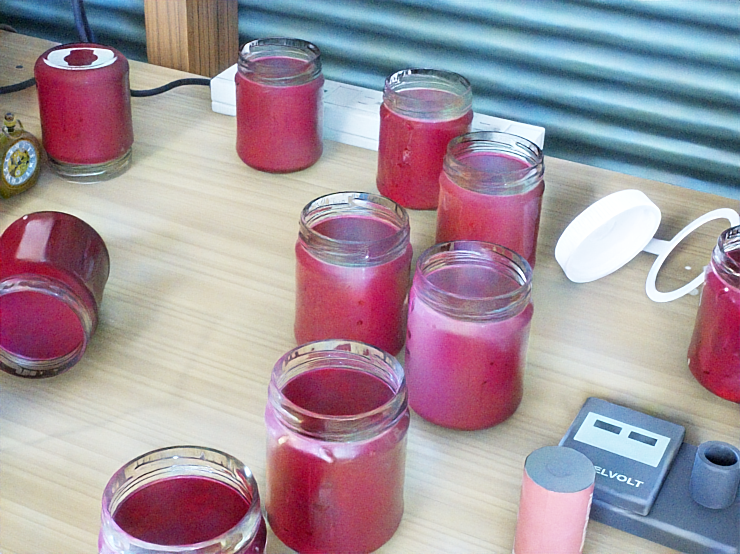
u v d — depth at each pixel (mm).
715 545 573
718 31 977
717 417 679
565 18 1023
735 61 976
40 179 892
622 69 1021
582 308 771
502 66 1074
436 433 657
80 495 604
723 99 996
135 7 1212
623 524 593
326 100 966
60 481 612
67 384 681
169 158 931
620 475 597
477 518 601
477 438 655
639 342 740
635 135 1047
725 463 601
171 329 732
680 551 585
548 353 726
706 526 583
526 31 1049
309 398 560
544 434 660
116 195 876
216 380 690
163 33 1099
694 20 978
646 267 818
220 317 745
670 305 778
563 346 733
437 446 648
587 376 708
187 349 715
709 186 1040
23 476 614
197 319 743
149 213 855
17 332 681
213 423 657
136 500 497
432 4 1070
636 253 802
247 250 816
